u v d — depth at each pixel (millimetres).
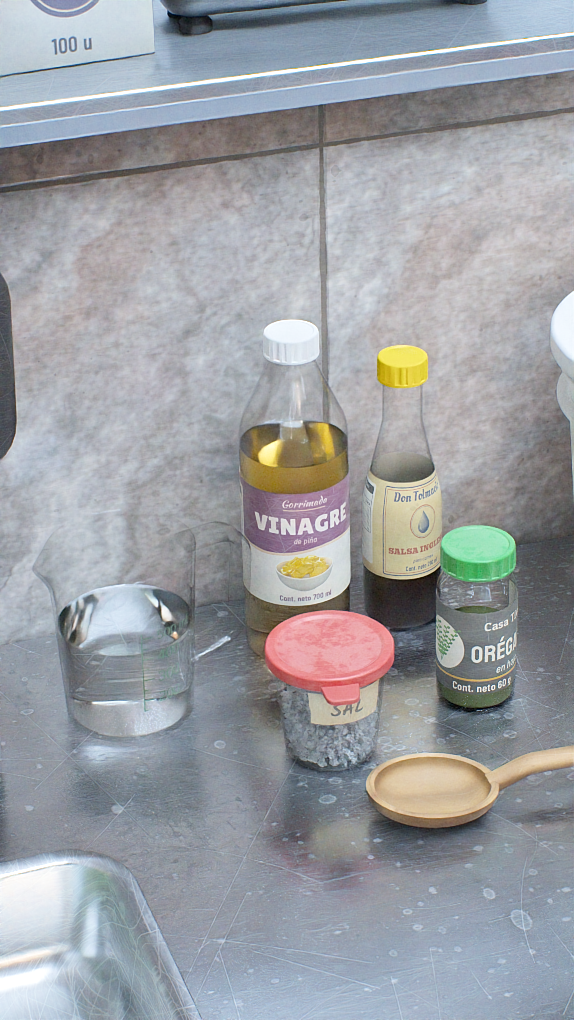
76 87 1426
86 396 1547
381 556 1582
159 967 1213
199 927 1340
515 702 1532
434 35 1498
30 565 1594
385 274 1576
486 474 1680
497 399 1652
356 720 1448
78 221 1486
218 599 1656
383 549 1579
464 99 1533
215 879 1378
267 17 1538
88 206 1483
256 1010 1278
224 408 1585
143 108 1427
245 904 1357
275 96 1451
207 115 1442
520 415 1665
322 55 1468
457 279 1595
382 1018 1270
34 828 1425
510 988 1289
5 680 1569
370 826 1419
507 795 1443
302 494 1504
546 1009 1273
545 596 1646
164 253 1516
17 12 1431
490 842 1403
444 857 1391
